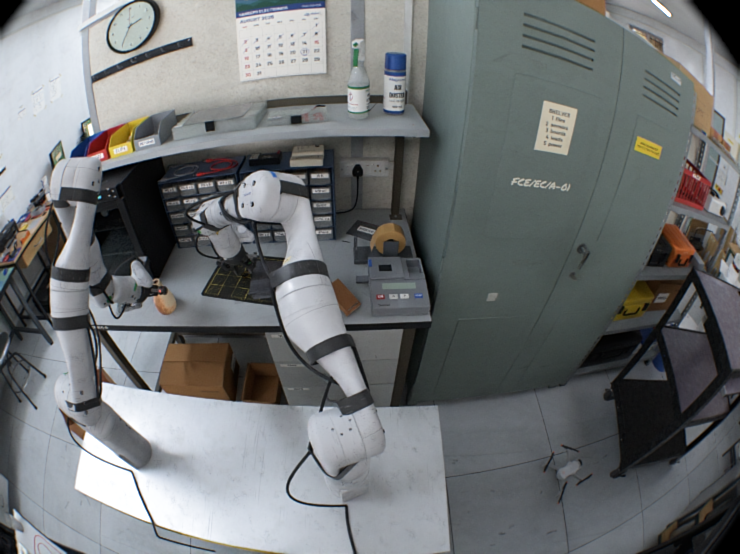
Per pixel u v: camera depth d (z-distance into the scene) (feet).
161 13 2.515
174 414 2.650
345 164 4.215
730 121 3.901
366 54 3.311
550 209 2.959
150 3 2.265
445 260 3.393
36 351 6.033
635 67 1.748
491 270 3.509
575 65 1.922
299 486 2.304
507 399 5.766
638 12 6.257
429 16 2.856
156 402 2.711
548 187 2.788
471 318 4.043
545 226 3.103
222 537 1.949
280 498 2.227
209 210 2.498
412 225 4.923
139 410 2.632
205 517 2.047
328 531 2.060
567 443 5.025
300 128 2.992
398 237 3.799
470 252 3.331
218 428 2.600
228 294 3.669
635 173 2.581
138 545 3.568
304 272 1.780
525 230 3.139
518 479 4.694
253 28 2.927
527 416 5.496
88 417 1.609
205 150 4.023
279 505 2.187
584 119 2.266
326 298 1.775
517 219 3.047
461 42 2.186
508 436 5.264
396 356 4.051
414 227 4.787
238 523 2.050
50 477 3.888
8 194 5.372
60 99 6.804
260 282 3.747
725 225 3.012
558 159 2.577
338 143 4.125
